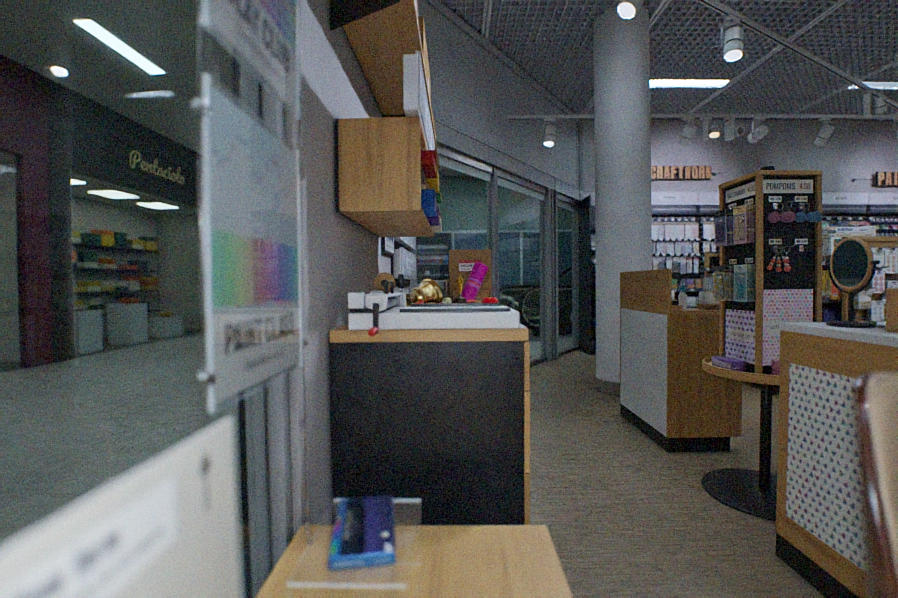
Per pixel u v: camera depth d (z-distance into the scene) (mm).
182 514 410
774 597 1359
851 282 1396
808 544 1420
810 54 3296
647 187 3878
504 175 4756
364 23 1457
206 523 449
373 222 1630
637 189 3835
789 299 1893
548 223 5614
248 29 706
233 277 659
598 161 4031
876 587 468
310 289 1143
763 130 4498
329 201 1321
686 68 4995
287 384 1031
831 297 3213
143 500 358
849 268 1404
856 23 4017
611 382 3939
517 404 1285
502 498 1292
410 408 1291
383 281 1645
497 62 4575
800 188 1881
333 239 1361
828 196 6463
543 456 2558
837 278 1458
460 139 4011
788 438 1519
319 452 1198
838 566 1298
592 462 2460
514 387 1284
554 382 4456
